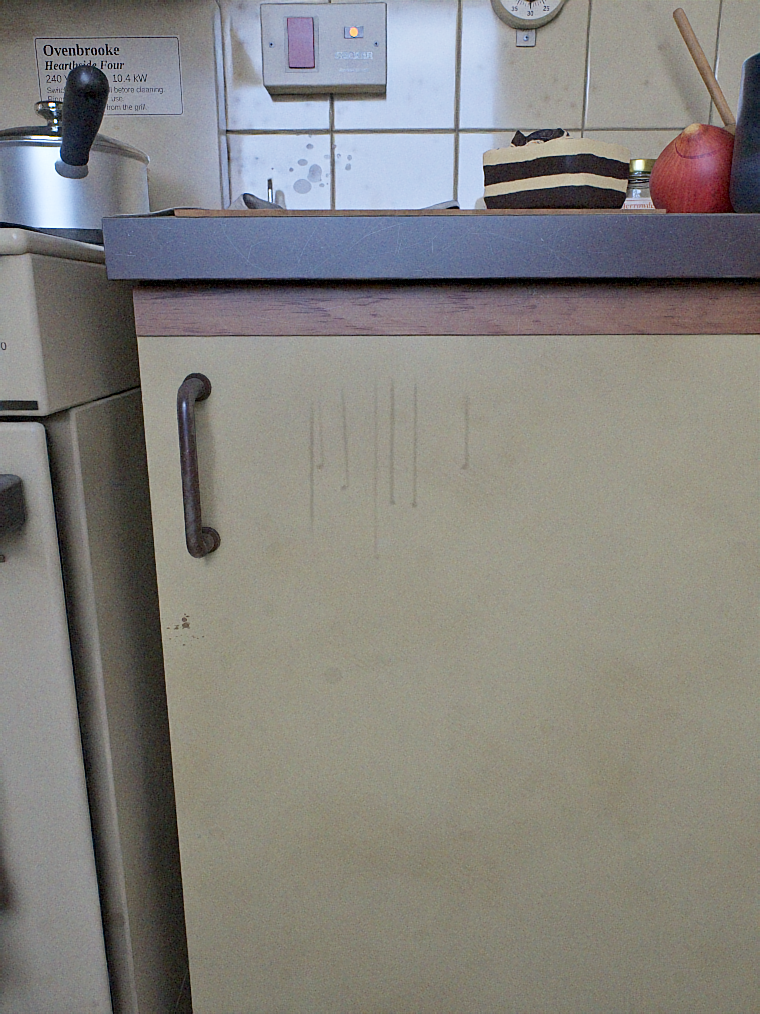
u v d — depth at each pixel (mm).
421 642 580
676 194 569
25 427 444
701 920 641
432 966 657
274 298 515
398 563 564
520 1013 669
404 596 571
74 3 868
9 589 469
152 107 894
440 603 572
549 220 474
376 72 892
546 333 518
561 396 531
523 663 583
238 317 519
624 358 524
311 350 526
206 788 616
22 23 874
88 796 547
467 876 633
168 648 585
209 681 592
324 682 590
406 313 516
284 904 643
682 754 601
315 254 481
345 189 961
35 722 493
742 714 591
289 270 484
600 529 555
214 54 880
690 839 621
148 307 518
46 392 447
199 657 586
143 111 895
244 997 669
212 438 543
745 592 566
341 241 479
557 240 477
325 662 586
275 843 628
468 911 642
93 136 647
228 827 625
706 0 901
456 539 559
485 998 665
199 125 899
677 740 598
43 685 486
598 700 590
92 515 516
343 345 525
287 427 540
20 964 542
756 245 476
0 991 549
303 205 966
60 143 711
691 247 477
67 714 491
